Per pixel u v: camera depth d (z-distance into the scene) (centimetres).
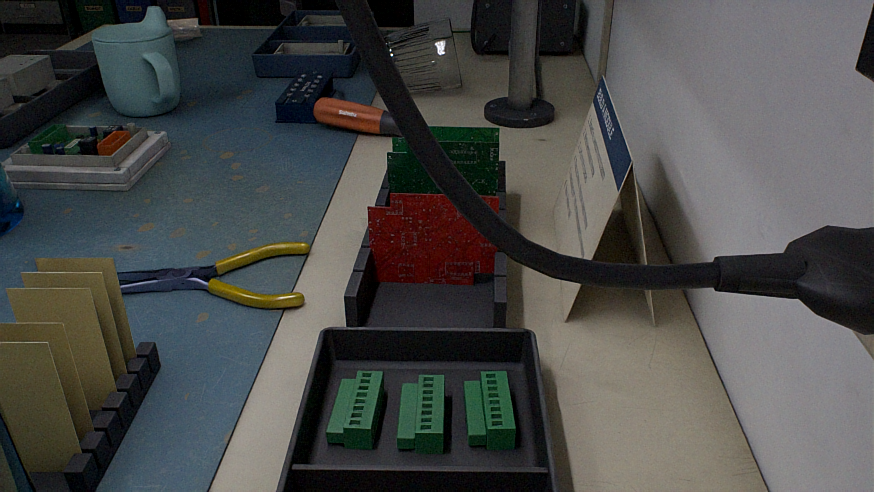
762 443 35.4
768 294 16.5
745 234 38.4
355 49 90.6
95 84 85.1
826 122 29.7
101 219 57.4
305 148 70.0
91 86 84.3
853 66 27.7
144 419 37.9
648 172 60.6
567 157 68.5
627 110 69.9
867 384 26.1
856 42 27.5
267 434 37.2
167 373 41.1
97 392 37.3
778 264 16.3
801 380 31.4
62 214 58.1
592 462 35.5
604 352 43.0
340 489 32.7
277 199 60.4
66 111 79.4
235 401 39.1
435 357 41.1
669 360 42.3
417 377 40.4
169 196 60.9
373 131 72.5
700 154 46.5
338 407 37.0
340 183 63.6
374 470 32.0
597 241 42.6
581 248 46.1
